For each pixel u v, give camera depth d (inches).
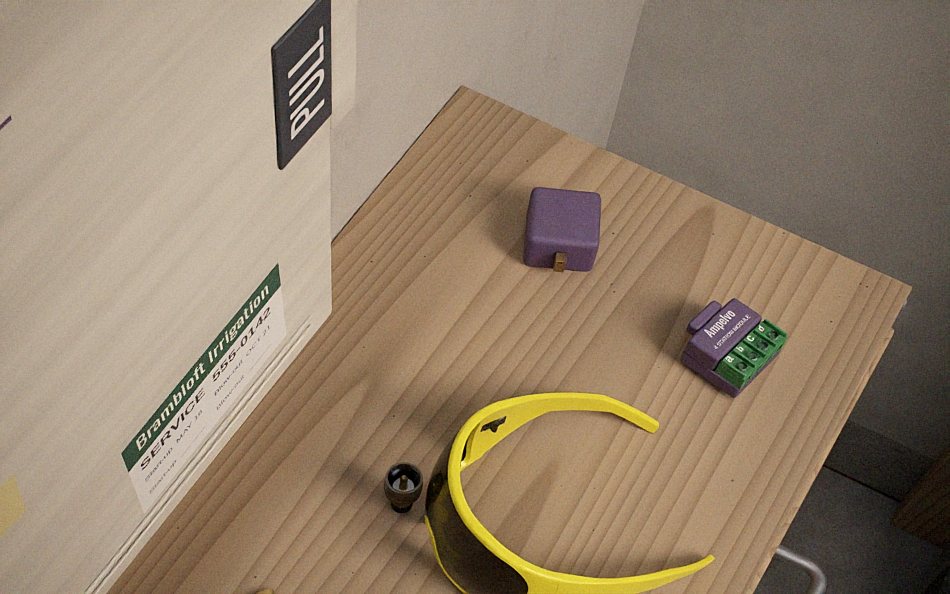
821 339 34.89
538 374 33.90
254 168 17.73
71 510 18.11
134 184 15.18
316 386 33.36
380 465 32.44
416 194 36.34
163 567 30.89
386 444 32.71
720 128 55.70
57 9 12.34
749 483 32.79
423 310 34.60
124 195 15.11
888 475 68.87
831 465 70.60
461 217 36.07
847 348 34.81
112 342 16.67
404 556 31.36
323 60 17.75
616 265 35.62
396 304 34.64
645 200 36.69
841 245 57.62
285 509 31.75
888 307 35.49
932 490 65.36
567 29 44.99
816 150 54.11
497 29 38.64
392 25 31.77
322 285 22.31
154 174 15.47
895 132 51.49
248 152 17.33
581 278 35.36
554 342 34.37
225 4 14.94
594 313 34.86
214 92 15.73
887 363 62.15
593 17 47.09
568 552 31.65
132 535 20.42
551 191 35.10
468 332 34.36
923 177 52.55
